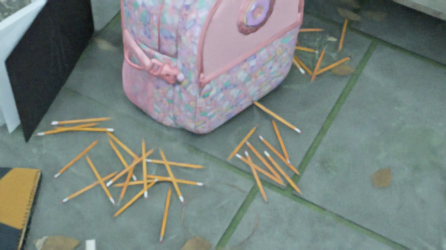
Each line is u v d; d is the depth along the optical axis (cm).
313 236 134.2
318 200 138.9
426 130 150.8
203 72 129.4
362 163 144.8
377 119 151.7
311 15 169.1
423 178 143.5
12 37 131.0
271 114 147.7
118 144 143.5
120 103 149.5
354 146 147.1
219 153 143.8
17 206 132.7
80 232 131.6
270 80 147.4
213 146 144.7
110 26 162.7
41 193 135.8
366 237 134.9
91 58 156.2
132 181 138.6
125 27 133.7
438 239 135.8
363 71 159.4
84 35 155.4
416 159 146.2
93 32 160.2
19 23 132.6
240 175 141.6
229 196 138.1
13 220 131.0
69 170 139.2
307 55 160.9
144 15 126.1
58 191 136.3
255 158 143.7
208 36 124.8
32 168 138.9
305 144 146.5
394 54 163.0
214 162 143.0
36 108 141.8
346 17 167.6
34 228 131.5
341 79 157.5
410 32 167.2
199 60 126.6
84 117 146.8
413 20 169.6
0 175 136.4
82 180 138.0
